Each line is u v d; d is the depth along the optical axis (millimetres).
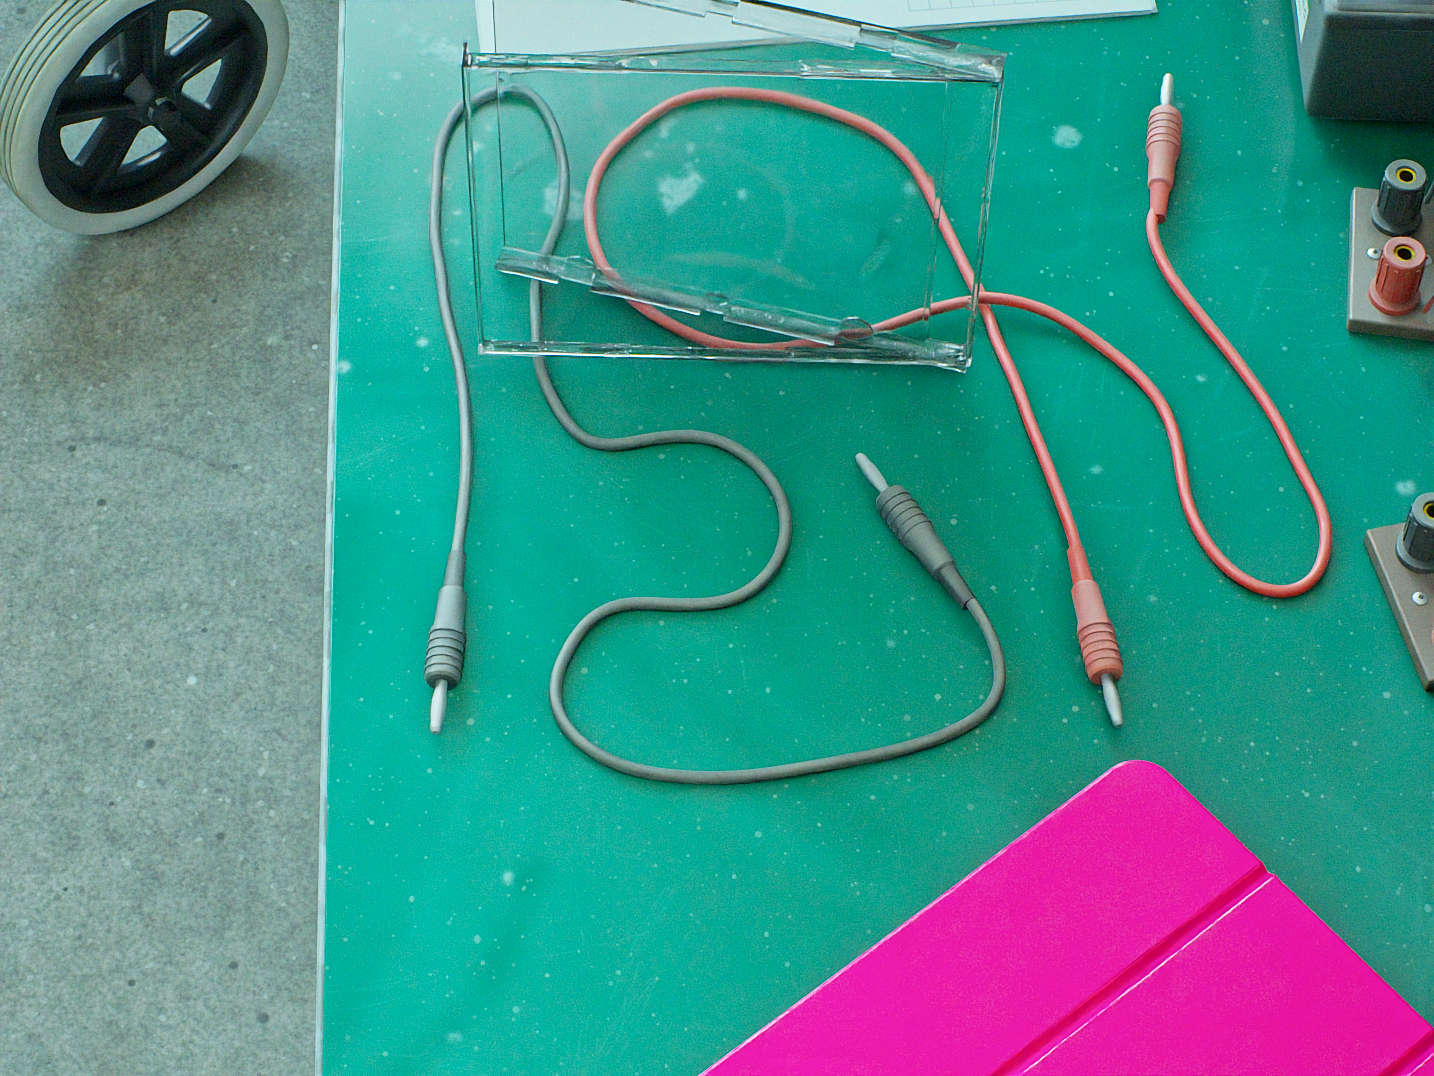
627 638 972
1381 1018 895
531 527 992
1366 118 1069
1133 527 993
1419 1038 891
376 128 1075
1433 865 932
